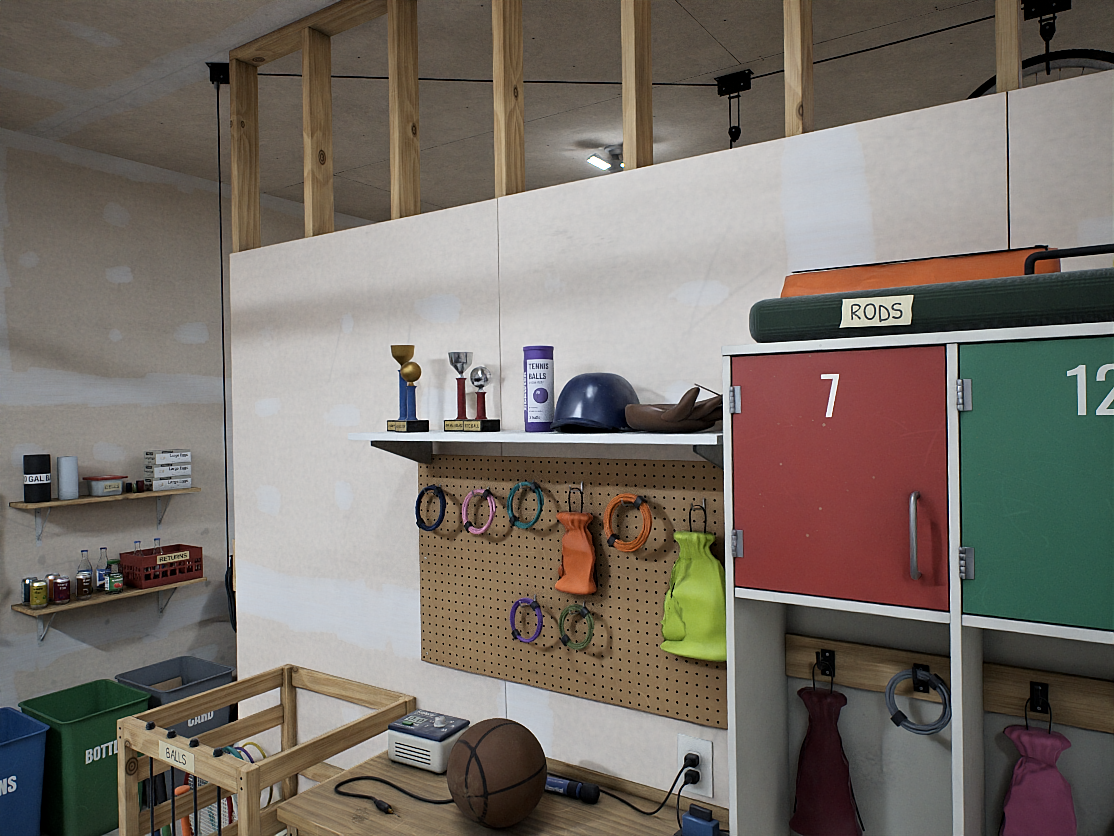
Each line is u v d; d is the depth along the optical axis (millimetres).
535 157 4132
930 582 1273
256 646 2795
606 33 2777
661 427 1641
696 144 3969
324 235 2562
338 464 2539
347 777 2056
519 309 2124
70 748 3351
